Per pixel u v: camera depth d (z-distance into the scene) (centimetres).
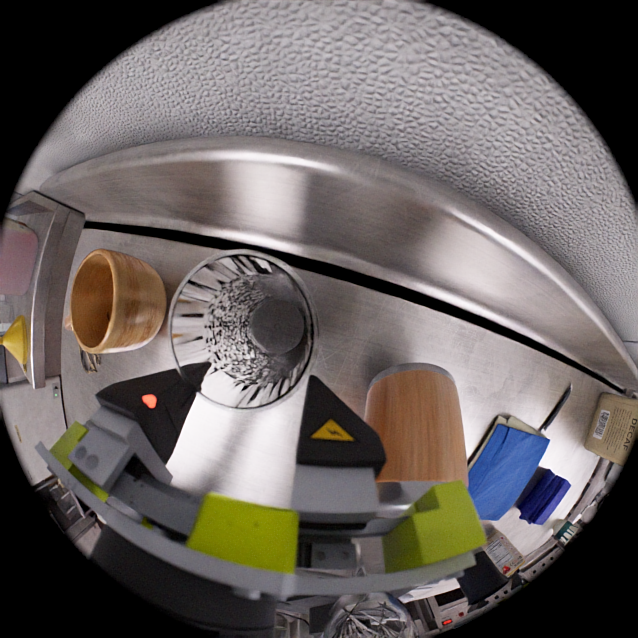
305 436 5.9
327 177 8.1
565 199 5.0
